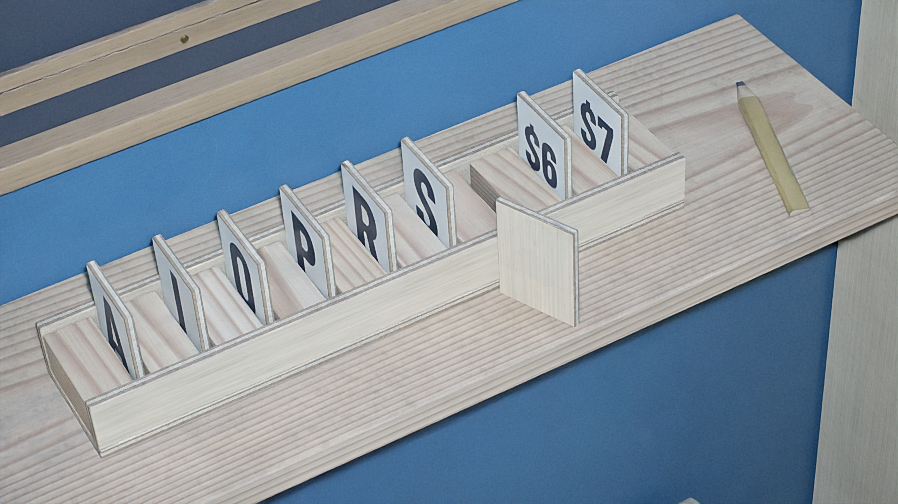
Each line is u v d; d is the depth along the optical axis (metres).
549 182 1.377
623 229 1.388
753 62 1.528
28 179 1.283
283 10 1.316
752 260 1.371
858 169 1.431
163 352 1.270
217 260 1.327
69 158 1.290
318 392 1.294
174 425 1.275
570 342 1.322
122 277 1.384
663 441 1.856
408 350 1.319
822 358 1.911
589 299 1.346
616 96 1.432
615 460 1.835
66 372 1.262
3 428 1.284
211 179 1.405
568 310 1.320
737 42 1.547
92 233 1.379
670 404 1.829
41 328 1.285
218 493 1.235
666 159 1.378
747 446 1.931
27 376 1.318
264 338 1.272
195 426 1.277
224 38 1.324
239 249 1.278
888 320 1.784
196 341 1.277
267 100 1.391
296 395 1.293
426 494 1.724
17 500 1.239
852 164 1.435
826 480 1.994
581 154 1.394
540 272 1.315
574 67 1.524
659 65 1.531
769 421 1.926
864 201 1.405
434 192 1.321
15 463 1.261
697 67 1.527
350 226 1.355
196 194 1.406
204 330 1.263
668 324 1.761
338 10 1.359
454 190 1.373
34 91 1.254
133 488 1.241
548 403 1.738
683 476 1.905
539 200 1.361
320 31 1.361
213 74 1.331
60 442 1.273
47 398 1.302
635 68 1.530
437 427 1.681
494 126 1.486
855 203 1.404
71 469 1.256
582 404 1.763
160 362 1.264
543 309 1.335
